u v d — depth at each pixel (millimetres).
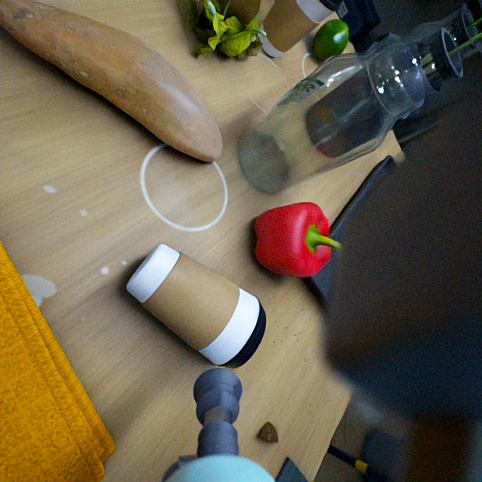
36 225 193
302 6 311
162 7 291
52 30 186
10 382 159
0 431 153
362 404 1597
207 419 111
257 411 270
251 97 346
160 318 199
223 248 281
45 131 207
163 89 213
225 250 282
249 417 263
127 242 227
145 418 211
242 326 203
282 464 275
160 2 290
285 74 397
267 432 264
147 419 212
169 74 217
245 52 340
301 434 296
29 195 194
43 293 188
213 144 254
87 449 175
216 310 197
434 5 1788
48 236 196
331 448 851
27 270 186
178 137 236
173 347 233
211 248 273
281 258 254
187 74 294
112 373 204
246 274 292
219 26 281
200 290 196
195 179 276
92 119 228
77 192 212
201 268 209
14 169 192
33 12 181
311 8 310
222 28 286
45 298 189
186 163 273
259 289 298
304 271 259
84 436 176
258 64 366
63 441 169
